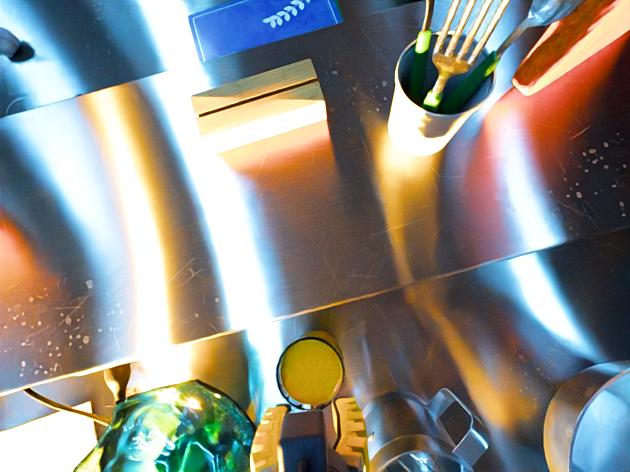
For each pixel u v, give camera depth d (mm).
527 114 322
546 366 407
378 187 317
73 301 315
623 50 328
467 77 256
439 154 320
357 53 349
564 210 300
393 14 356
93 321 310
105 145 348
